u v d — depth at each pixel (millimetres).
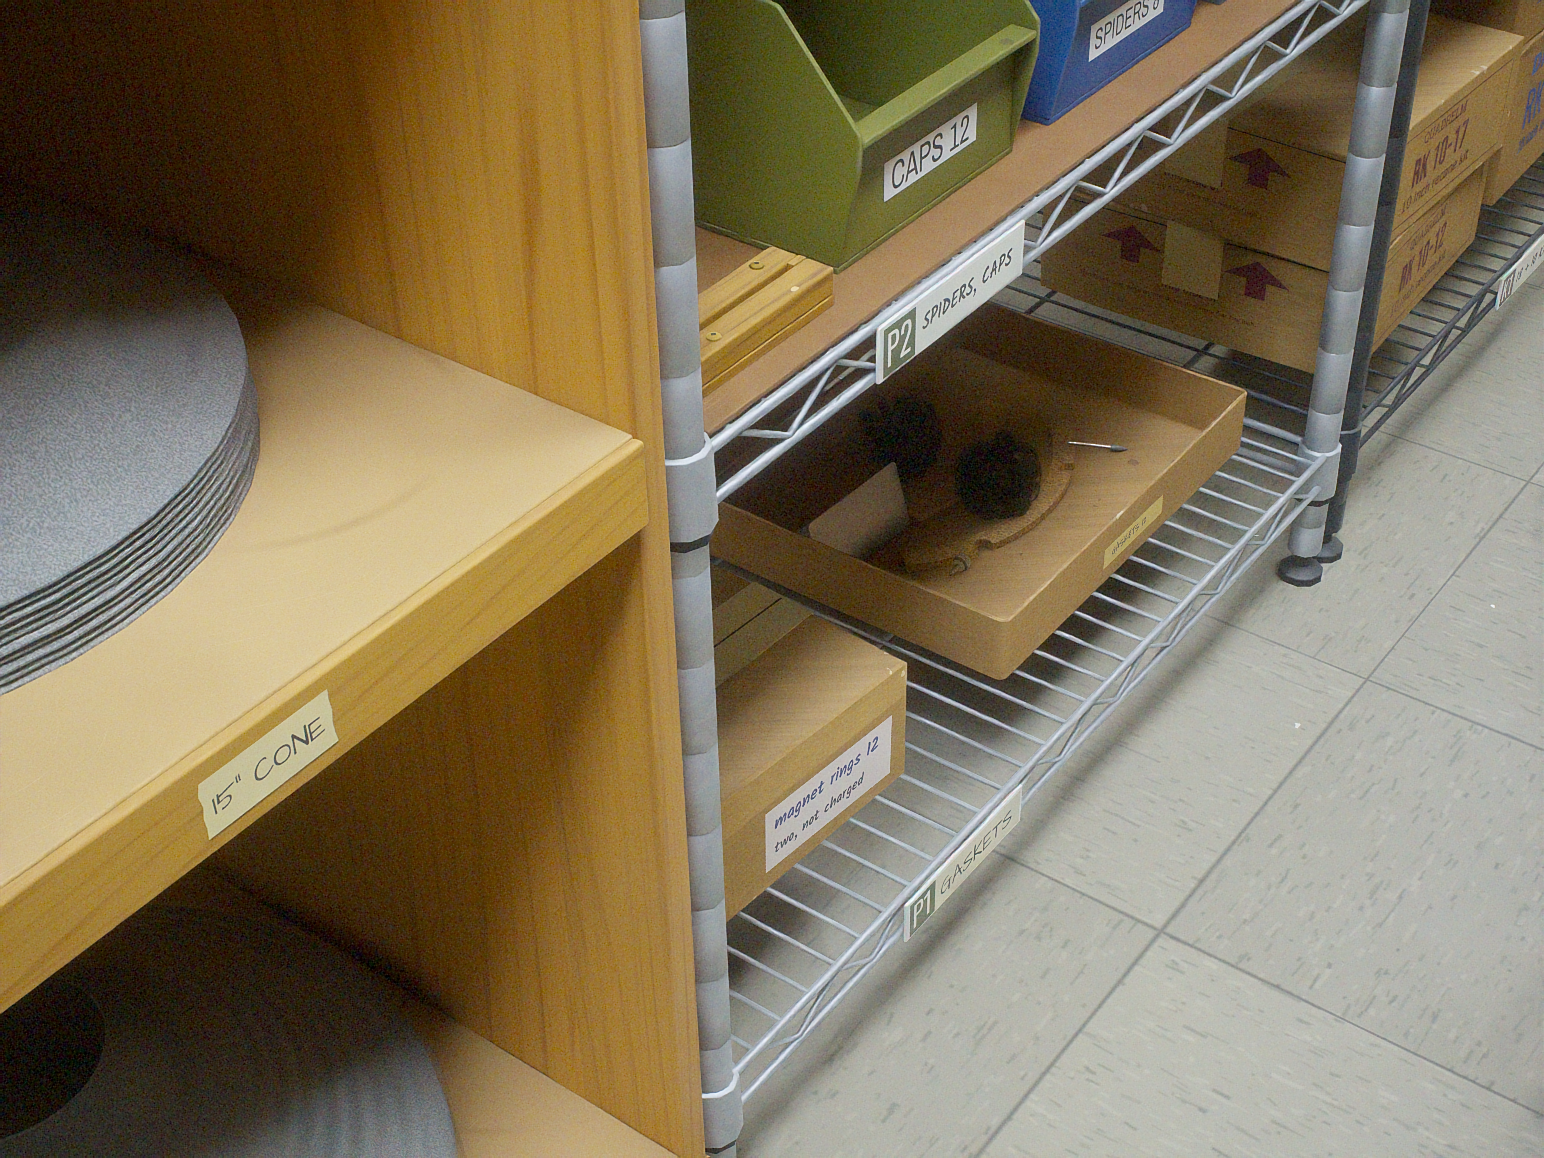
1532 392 1899
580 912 1067
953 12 1109
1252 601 1676
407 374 898
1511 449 1831
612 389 855
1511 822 1481
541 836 1053
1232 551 1527
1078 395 1681
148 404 797
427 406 879
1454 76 1683
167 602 780
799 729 1255
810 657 1303
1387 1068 1317
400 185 871
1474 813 1488
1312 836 1474
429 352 911
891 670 1292
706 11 1002
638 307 833
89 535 751
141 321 829
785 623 1326
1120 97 1182
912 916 1281
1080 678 1607
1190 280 1723
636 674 940
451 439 859
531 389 886
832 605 1480
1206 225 1687
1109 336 1984
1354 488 1791
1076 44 1148
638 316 835
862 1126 1289
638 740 964
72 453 764
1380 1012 1351
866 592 1453
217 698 738
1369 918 1414
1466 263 1839
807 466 1612
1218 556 1721
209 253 976
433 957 1182
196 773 715
